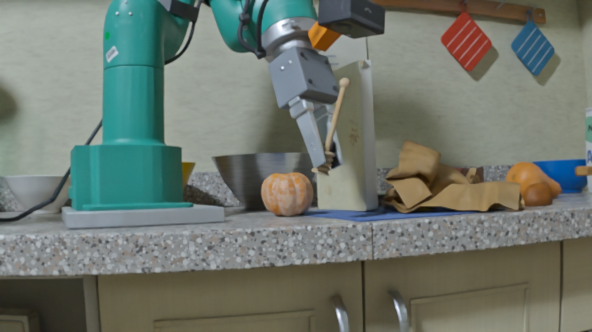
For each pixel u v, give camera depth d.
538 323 0.675
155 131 0.637
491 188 0.640
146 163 0.602
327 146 0.591
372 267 0.614
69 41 0.994
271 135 1.097
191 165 0.881
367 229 0.553
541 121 1.285
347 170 0.768
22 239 0.460
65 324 0.955
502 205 0.636
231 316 0.566
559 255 0.689
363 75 0.733
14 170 0.955
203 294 0.561
